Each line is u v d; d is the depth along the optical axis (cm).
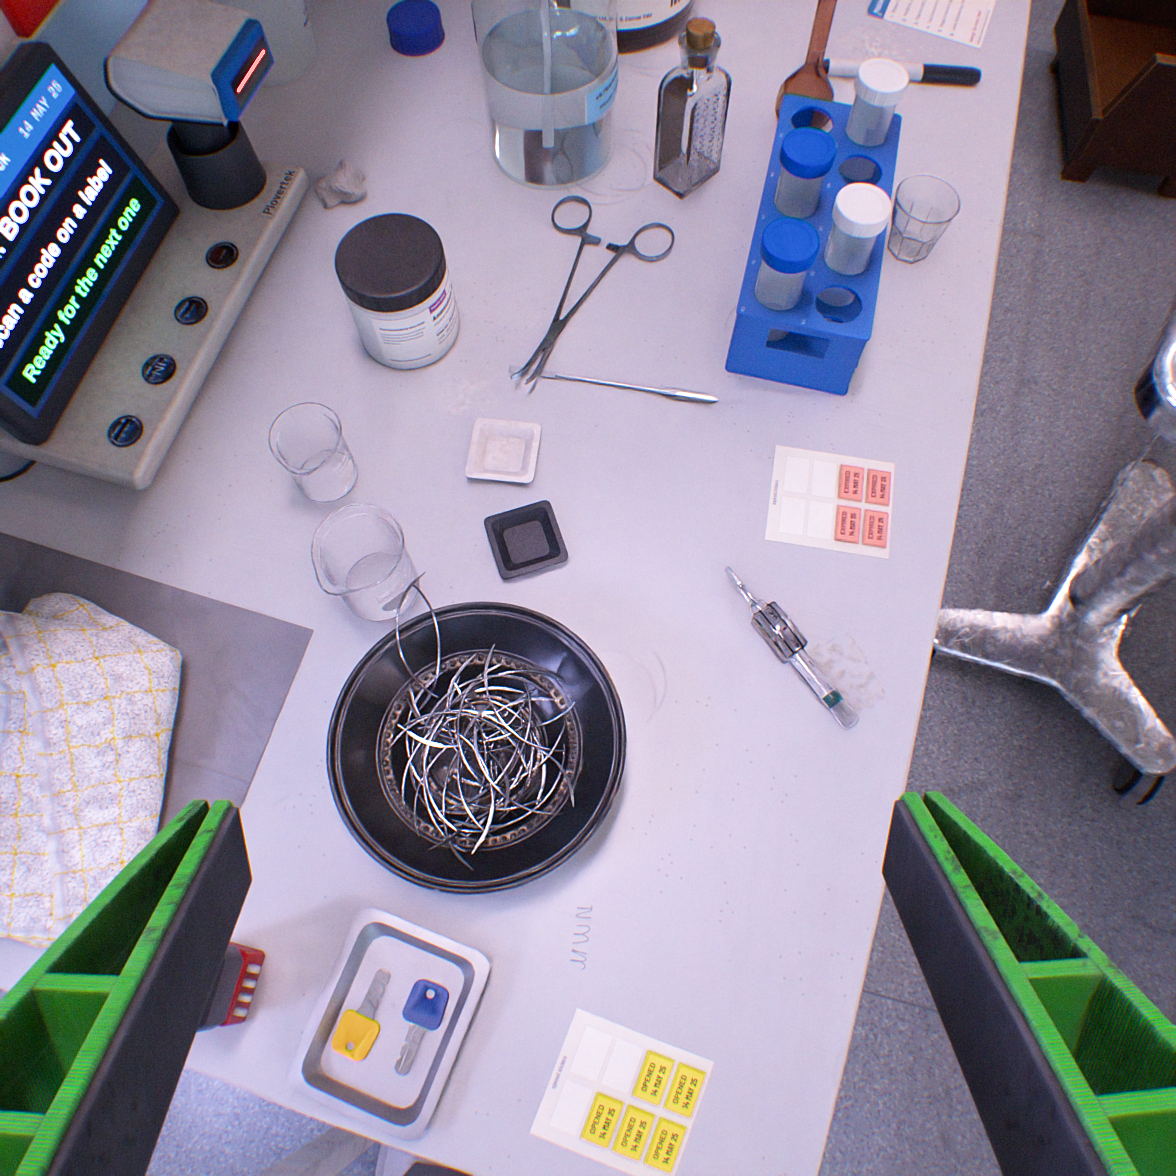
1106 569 134.0
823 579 62.7
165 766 57.7
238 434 67.8
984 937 8.7
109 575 64.0
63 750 54.3
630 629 61.8
